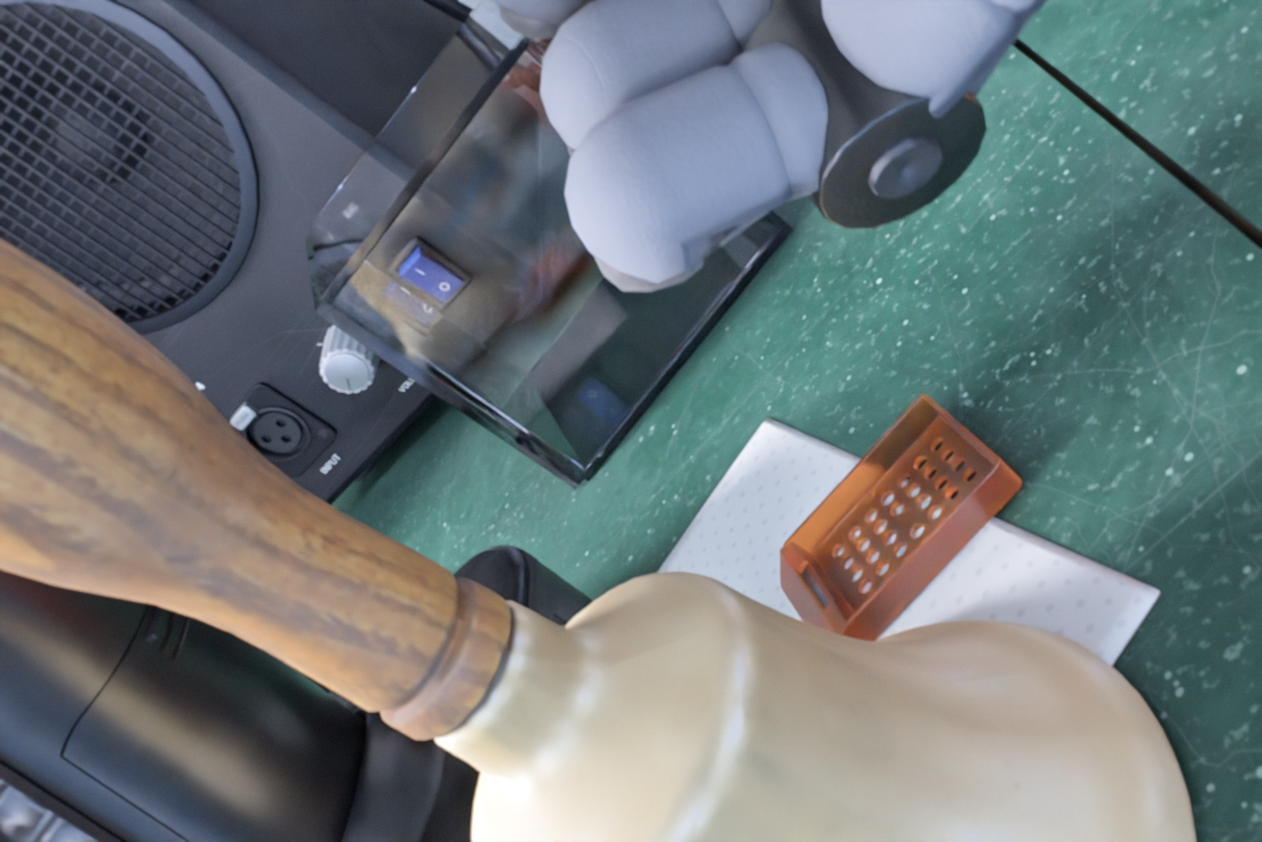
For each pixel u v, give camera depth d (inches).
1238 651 5.93
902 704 5.67
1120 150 8.75
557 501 12.60
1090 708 5.97
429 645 4.94
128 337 4.47
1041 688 6.12
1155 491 6.86
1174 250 7.78
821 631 6.00
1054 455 7.61
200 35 13.54
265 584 4.66
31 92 14.76
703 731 5.04
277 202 14.72
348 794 8.60
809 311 10.85
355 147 14.35
